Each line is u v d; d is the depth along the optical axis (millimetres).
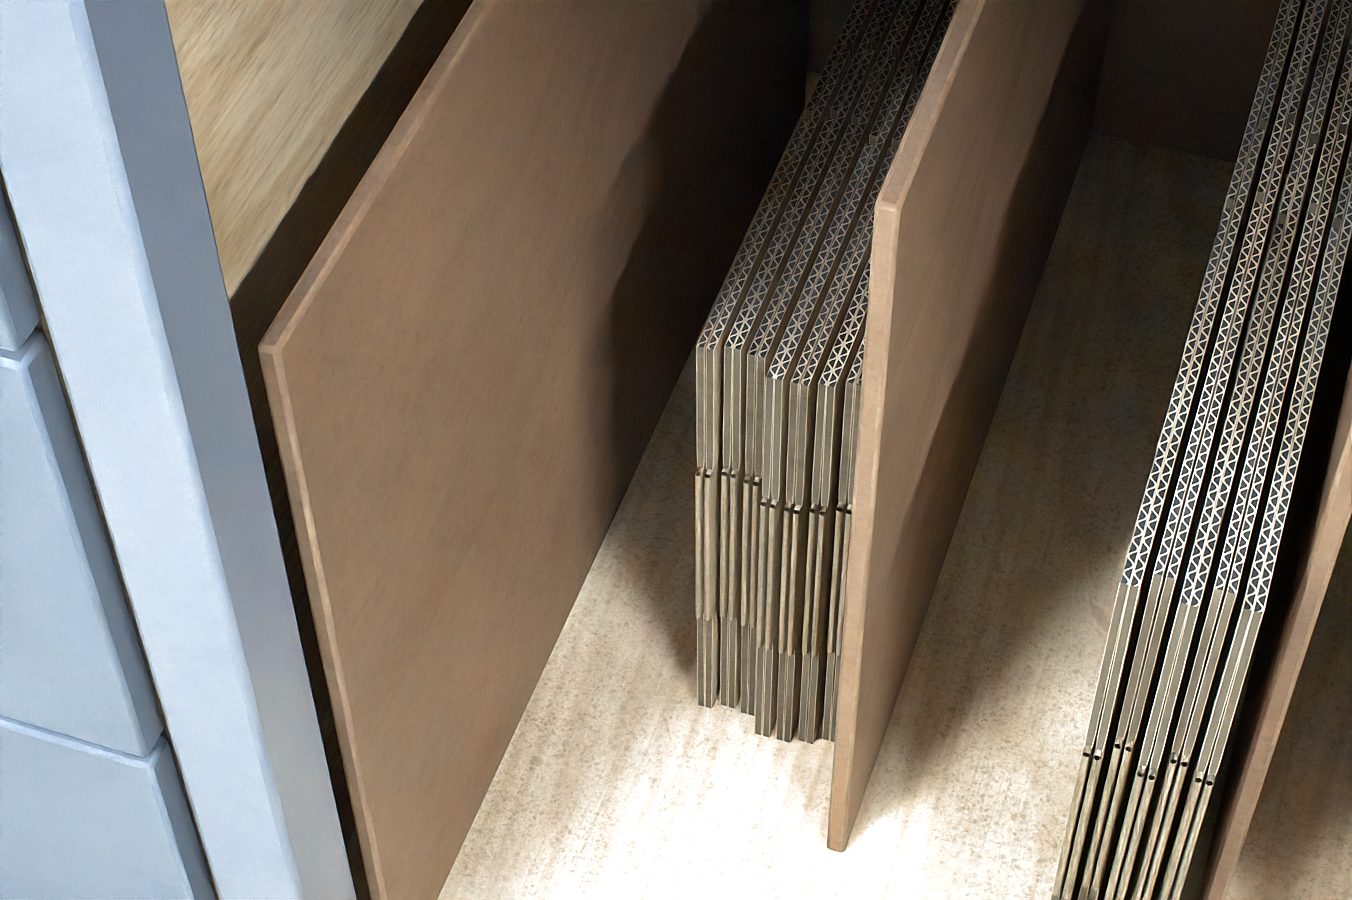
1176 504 845
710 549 1060
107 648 832
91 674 849
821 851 1105
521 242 969
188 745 869
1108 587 1204
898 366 882
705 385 985
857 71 1078
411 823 1020
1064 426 1275
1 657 863
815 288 988
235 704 835
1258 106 983
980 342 1127
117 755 893
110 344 702
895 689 1141
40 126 639
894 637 1084
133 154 647
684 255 1241
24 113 637
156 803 907
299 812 907
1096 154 1415
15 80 628
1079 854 952
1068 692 1162
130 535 776
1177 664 842
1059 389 1292
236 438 762
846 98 1066
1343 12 1022
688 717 1155
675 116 1154
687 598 1202
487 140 897
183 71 757
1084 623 1190
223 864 932
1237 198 947
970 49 860
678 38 1125
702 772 1134
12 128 643
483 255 926
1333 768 1132
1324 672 1169
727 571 1076
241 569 793
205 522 757
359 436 843
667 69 1119
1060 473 1254
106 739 882
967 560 1216
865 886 1093
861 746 1064
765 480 1004
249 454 775
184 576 784
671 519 1236
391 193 815
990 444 1267
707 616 1096
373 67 908
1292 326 901
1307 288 914
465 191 888
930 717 1154
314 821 926
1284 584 1020
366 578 887
